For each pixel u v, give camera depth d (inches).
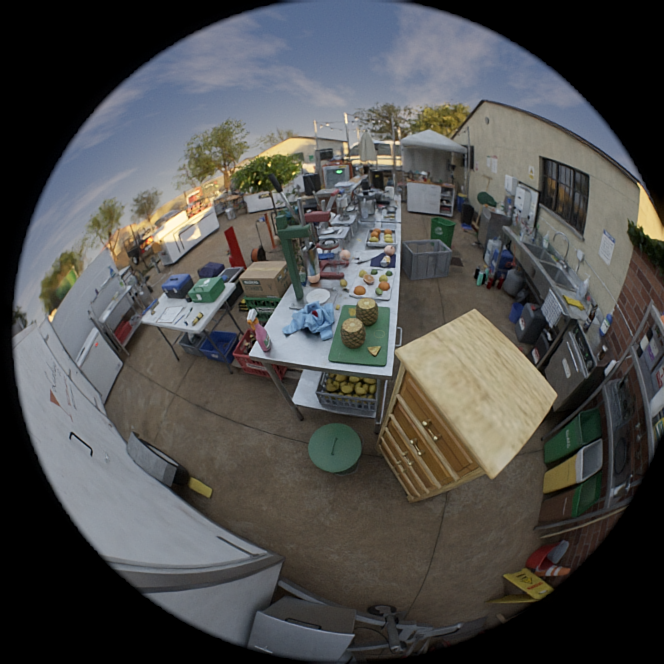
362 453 58.69
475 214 181.41
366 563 33.17
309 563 33.46
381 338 41.41
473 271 118.73
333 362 39.12
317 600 15.84
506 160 89.28
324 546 38.23
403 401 29.84
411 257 108.12
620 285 21.03
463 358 23.07
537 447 46.60
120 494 9.50
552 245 67.23
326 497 49.75
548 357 53.94
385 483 51.47
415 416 28.04
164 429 62.95
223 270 128.15
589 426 30.16
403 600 18.92
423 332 88.99
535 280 65.80
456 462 20.24
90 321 65.72
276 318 48.59
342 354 39.63
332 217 61.49
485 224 116.64
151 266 200.91
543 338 60.10
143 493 17.26
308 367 39.58
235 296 113.40
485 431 16.87
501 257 103.14
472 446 16.18
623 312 20.58
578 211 38.43
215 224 226.84
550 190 55.27
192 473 51.91
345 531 41.79
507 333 83.47
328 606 13.99
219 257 167.51
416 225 172.54
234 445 61.26
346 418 67.11
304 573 30.33
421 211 191.86
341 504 48.02
